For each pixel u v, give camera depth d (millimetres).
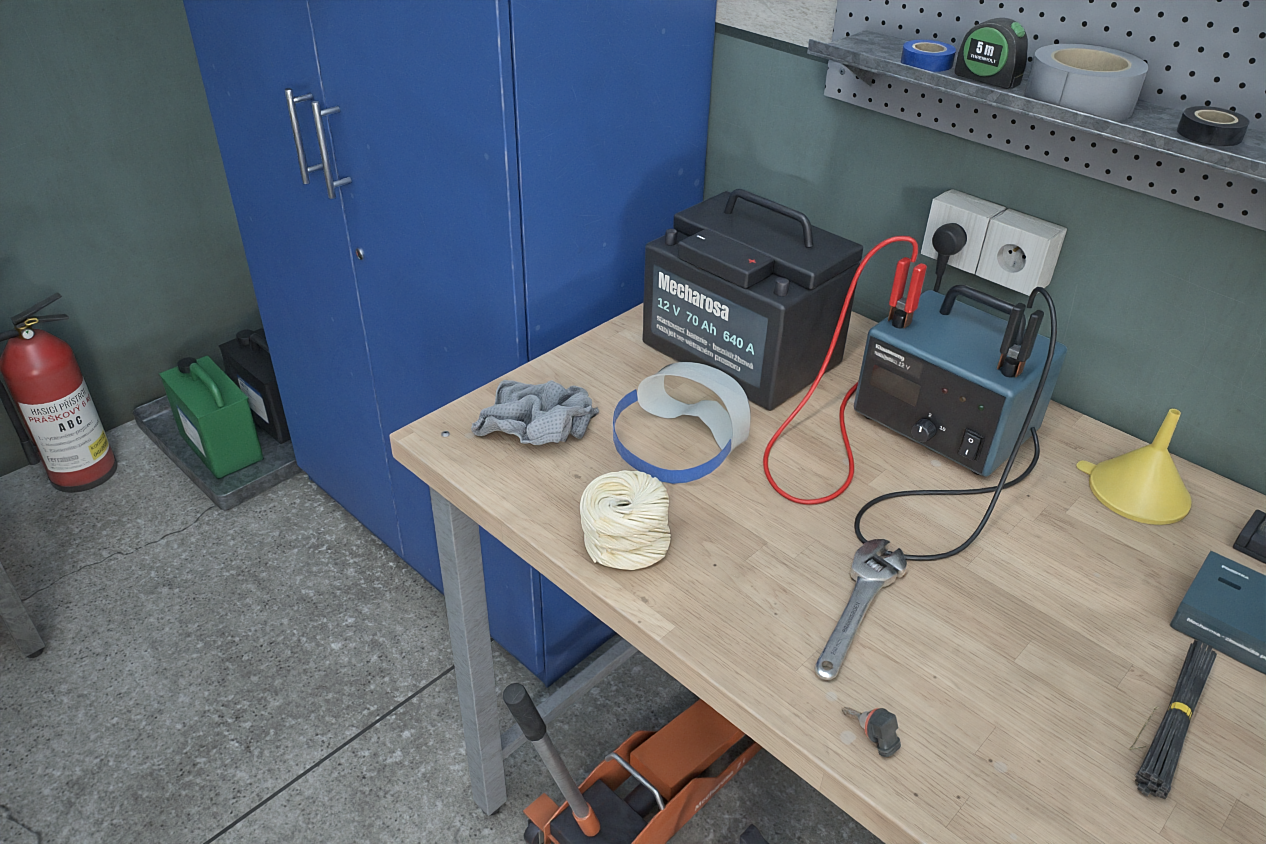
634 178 1505
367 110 1496
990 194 1293
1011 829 846
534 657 1938
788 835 1769
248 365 2561
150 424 2683
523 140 1306
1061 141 1175
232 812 1786
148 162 2426
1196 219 1127
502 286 1441
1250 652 980
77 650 2072
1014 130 1210
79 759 1867
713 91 1548
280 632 2120
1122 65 1059
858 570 1064
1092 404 1319
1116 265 1215
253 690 1999
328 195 1613
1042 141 1191
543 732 1329
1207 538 1138
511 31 1217
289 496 2466
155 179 2457
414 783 1838
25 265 2325
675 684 2028
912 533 1136
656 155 1518
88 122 2286
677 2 1403
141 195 2449
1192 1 1018
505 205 1348
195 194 2549
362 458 2131
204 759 1871
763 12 1420
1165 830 848
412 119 1419
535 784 1841
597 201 1467
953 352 1188
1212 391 1199
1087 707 948
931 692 959
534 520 1143
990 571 1090
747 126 1530
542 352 1529
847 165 1431
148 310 2596
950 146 1304
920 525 1147
